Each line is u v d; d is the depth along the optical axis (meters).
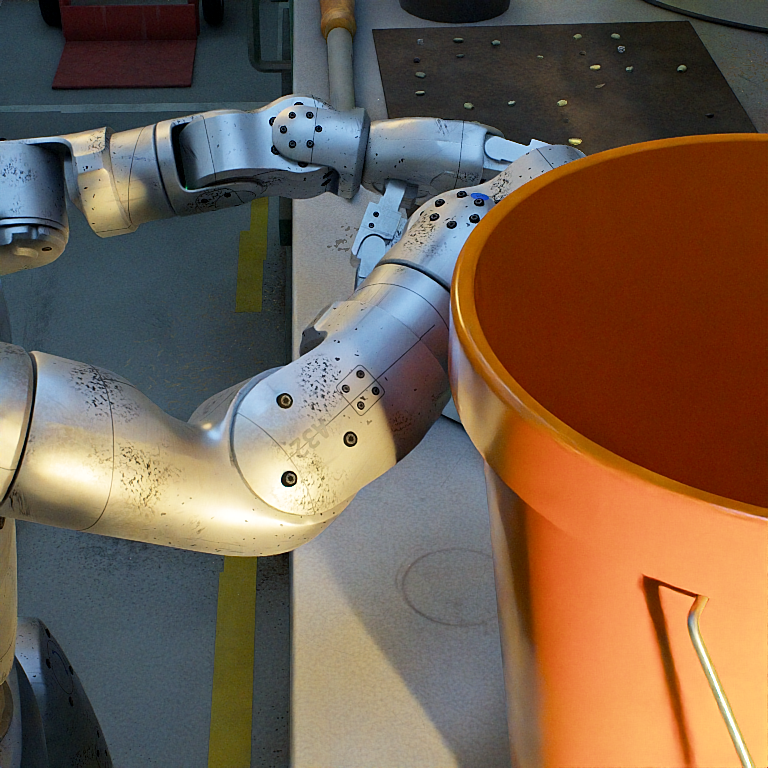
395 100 1.312
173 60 3.461
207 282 2.709
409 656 0.785
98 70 3.414
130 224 0.967
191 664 1.960
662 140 0.643
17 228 0.937
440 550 0.850
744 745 0.479
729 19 1.469
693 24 1.459
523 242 0.610
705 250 0.668
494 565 0.602
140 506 0.598
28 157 0.951
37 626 1.023
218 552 0.632
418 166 0.943
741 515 0.448
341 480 0.634
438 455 0.919
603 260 0.652
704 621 0.489
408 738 0.740
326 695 0.763
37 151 0.957
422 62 1.376
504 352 0.615
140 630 2.009
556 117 1.287
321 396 0.633
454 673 0.775
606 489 0.469
